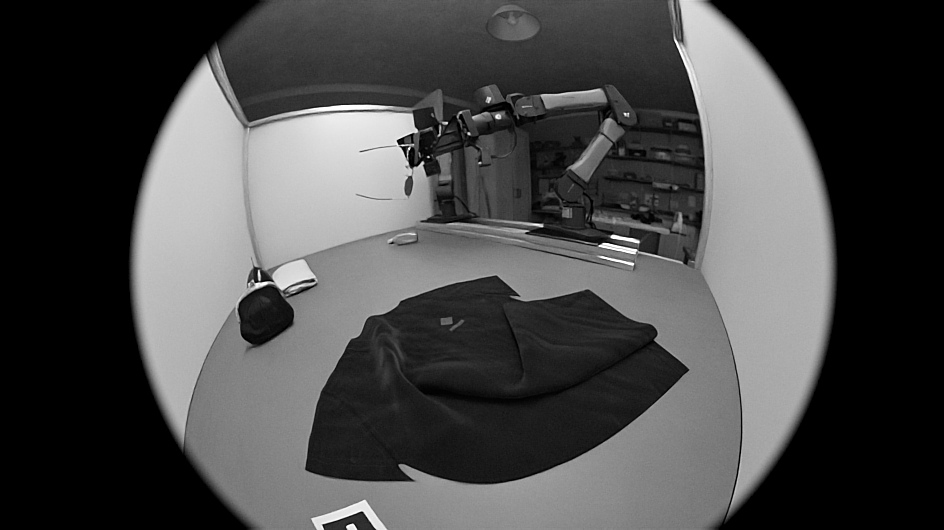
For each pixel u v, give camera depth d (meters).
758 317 0.069
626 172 2.174
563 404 0.129
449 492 0.071
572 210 0.456
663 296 0.251
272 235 0.541
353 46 0.649
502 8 0.427
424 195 1.041
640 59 0.720
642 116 1.630
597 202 2.786
